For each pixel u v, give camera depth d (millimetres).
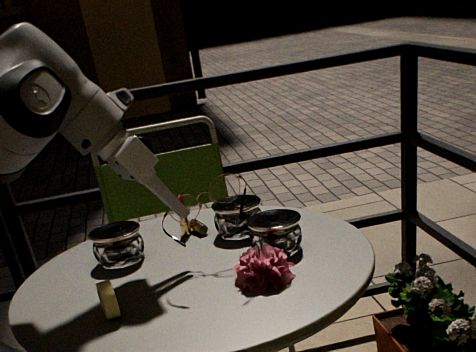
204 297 909
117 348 811
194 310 877
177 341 806
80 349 822
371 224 2037
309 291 881
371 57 1775
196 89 1716
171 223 1218
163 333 830
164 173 1687
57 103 800
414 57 1797
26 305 969
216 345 784
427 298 1783
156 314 882
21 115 770
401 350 1811
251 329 808
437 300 1683
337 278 906
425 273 1739
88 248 1156
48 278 1054
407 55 1790
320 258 976
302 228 1100
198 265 1017
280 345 788
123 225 1066
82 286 1005
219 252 1054
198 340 801
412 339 1885
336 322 2299
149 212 1708
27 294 1006
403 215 2046
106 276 1028
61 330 878
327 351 2134
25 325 907
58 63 831
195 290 934
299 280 917
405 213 2041
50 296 987
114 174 1658
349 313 2345
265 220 995
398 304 1901
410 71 1814
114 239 1016
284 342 789
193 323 844
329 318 822
